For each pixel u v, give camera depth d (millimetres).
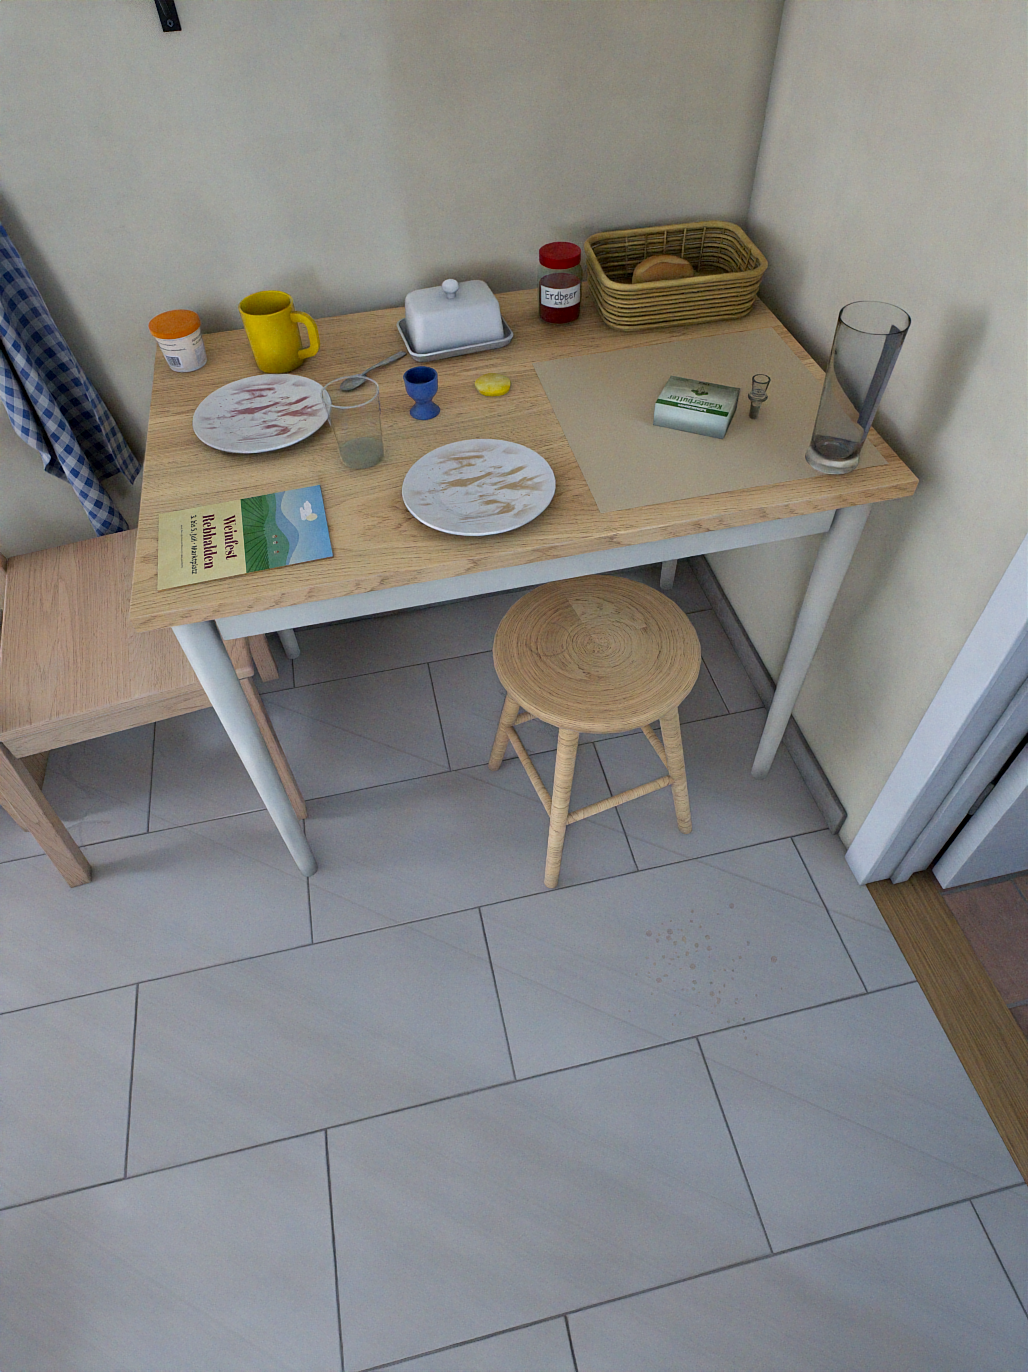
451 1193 1234
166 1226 1219
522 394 1245
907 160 1052
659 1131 1277
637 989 1414
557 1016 1390
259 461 1160
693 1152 1257
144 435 1536
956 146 968
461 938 1482
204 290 1371
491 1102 1310
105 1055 1375
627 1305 1142
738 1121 1282
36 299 1301
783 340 1319
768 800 1640
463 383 1270
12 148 1175
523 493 1079
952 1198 1209
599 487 1097
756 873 1542
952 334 1033
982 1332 1112
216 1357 1121
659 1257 1176
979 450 1025
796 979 1416
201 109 1189
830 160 1209
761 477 1099
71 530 1650
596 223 1428
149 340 1411
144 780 1719
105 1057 1373
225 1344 1130
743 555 1771
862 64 1101
